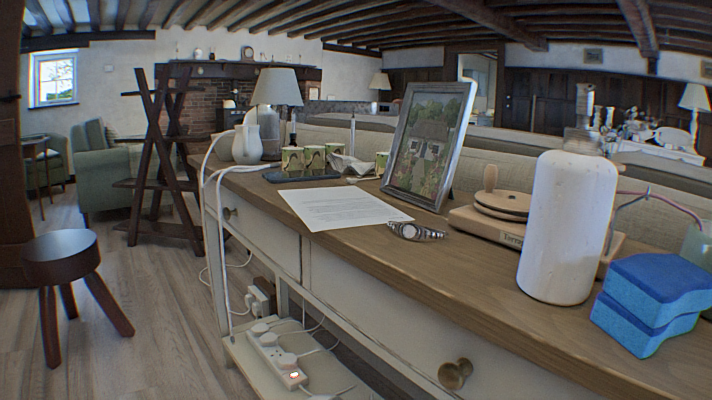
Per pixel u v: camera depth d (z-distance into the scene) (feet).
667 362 0.546
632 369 0.560
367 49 21.036
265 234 2.133
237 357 3.405
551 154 0.847
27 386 2.692
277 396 2.918
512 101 15.415
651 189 1.397
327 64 19.594
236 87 18.116
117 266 6.121
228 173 2.463
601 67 11.680
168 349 4.062
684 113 9.078
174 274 6.097
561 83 13.277
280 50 17.625
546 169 0.841
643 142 10.218
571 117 13.208
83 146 7.716
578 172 0.761
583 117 0.807
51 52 11.000
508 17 10.840
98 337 3.991
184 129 16.732
